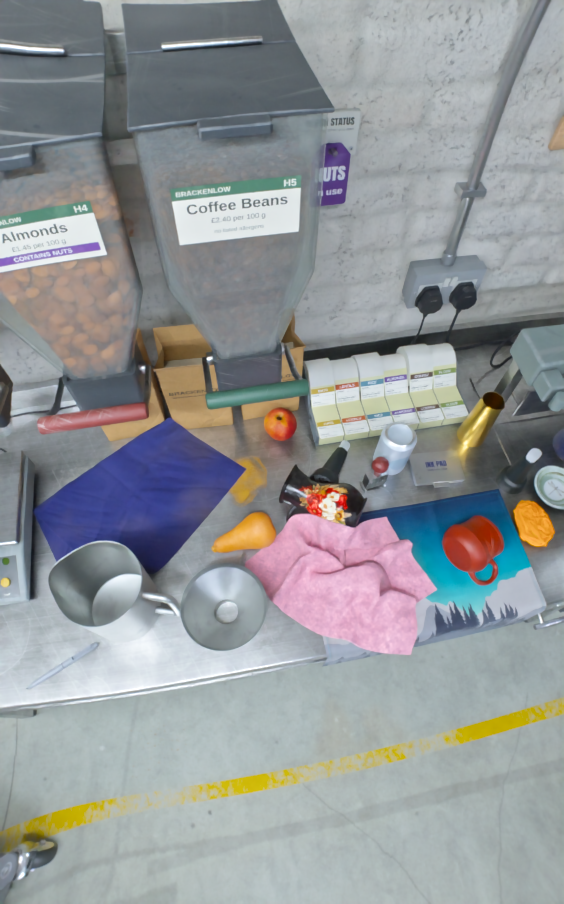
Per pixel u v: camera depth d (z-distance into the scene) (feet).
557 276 3.586
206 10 1.685
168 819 4.641
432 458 3.402
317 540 3.073
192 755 4.957
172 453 3.450
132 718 5.126
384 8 1.976
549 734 5.036
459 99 2.324
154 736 5.041
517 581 3.023
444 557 3.101
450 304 3.663
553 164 2.734
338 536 2.991
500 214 3.004
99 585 2.949
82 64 1.468
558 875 4.542
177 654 2.805
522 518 3.153
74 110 1.320
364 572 2.851
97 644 2.809
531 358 2.978
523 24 2.088
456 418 3.515
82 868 4.478
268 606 2.944
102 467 3.357
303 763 4.933
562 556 3.106
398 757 4.955
